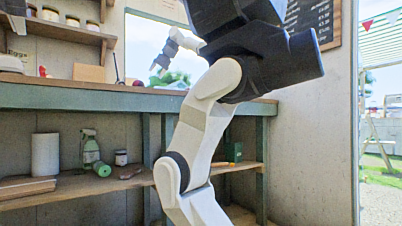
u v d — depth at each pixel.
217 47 0.521
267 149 1.461
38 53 1.101
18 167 1.055
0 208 0.651
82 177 0.987
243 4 0.462
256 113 1.257
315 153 1.159
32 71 1.087
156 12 1.469
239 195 1.720
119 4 1.330
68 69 1.175
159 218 1.474
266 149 1.374
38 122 1.099
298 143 1.251
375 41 3.522
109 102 0.799
